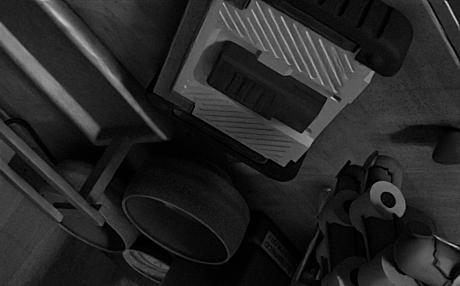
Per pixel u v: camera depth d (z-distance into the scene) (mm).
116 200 763
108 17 579
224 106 553
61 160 874
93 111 718
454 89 464
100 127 738
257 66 491
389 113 516
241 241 688
